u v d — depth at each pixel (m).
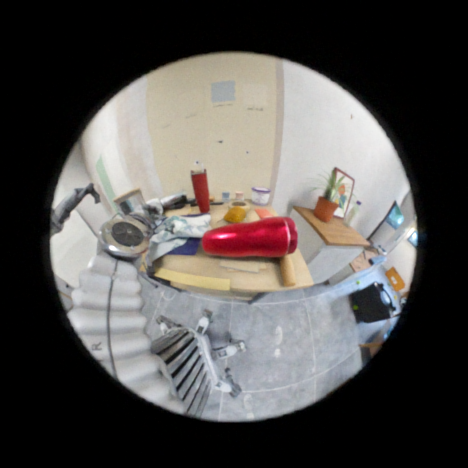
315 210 0.415
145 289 0.678
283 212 0.618
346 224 0.352
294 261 0.192
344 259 0.336
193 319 0.557
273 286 0.151
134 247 0.060
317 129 0.179
